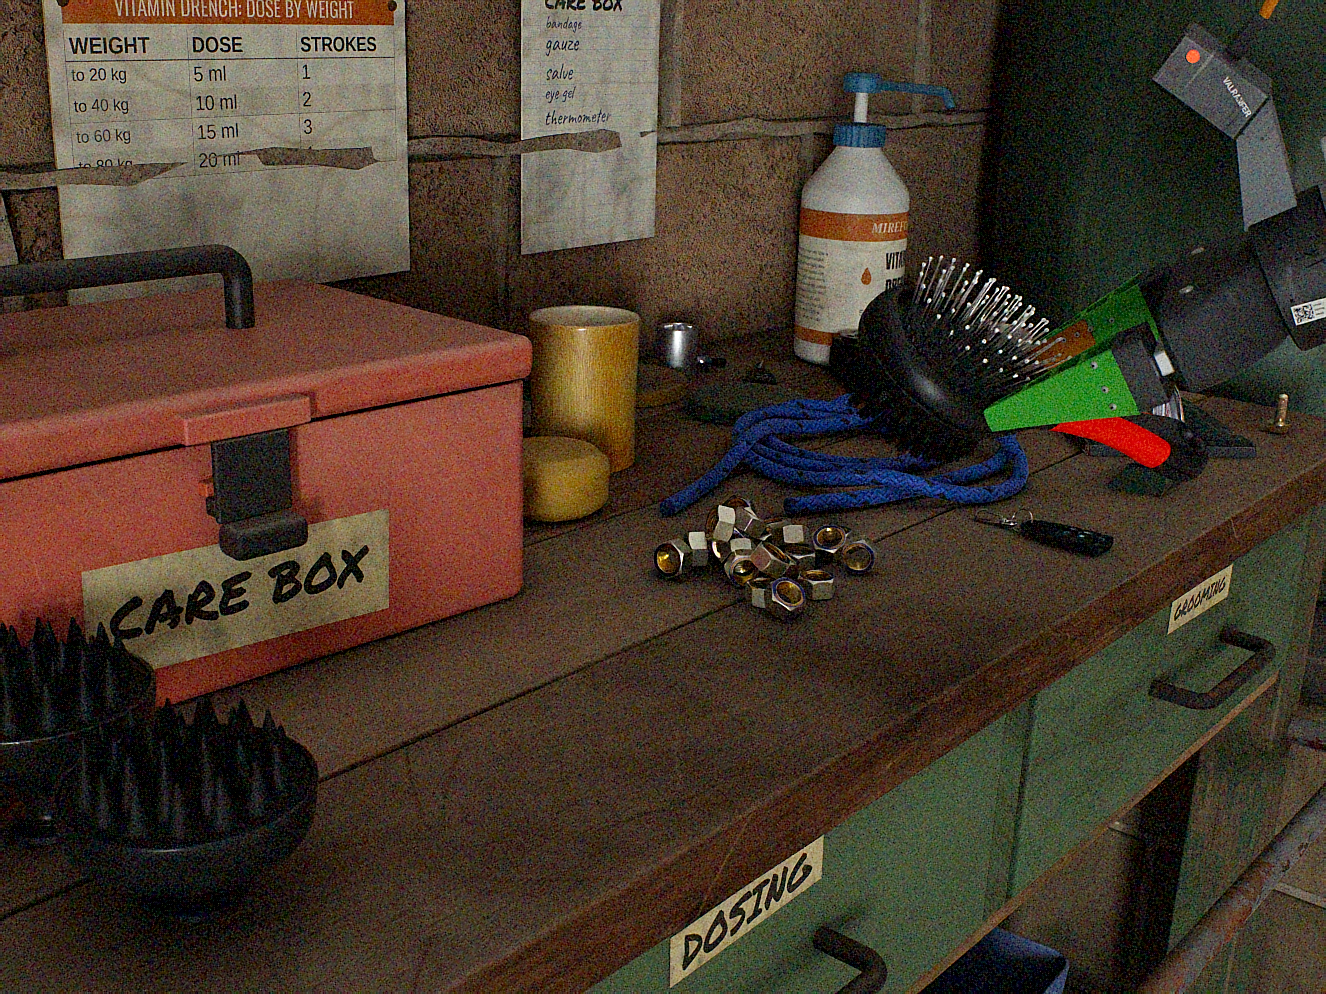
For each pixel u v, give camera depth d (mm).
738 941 631
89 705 525
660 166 1299
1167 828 1462
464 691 671
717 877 571
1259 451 1090
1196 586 974
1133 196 1354
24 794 543
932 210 1659
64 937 484
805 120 1440
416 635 729
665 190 1311
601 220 1248
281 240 1012
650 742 629
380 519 699
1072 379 600
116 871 449
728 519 807
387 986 466
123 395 608
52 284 663
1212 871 1272
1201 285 588
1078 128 1390
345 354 689
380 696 663
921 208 1641
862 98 1270
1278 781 1256
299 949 483
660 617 760
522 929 498
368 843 546
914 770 678
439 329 747
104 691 536
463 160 1128
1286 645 1175
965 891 800
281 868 528
